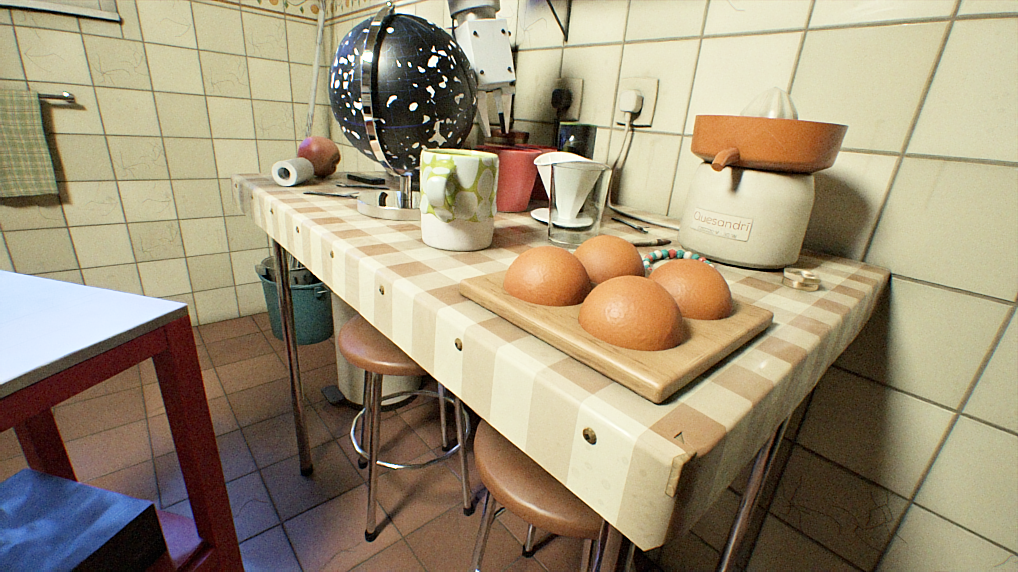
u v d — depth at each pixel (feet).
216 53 5.083
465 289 1.159
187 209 5.360
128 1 4.478
